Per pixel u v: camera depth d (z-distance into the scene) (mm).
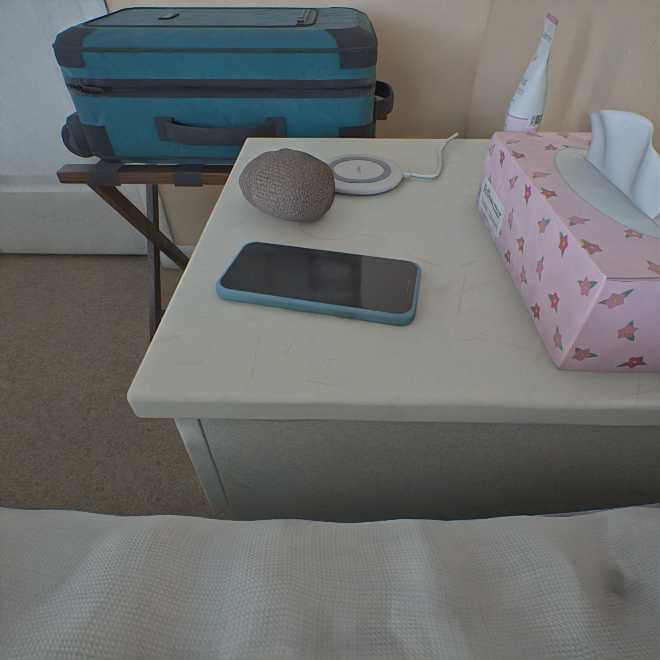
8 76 1087
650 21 447
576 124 584
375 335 297
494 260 365
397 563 133
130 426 954
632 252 242
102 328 1192
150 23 680
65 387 1037
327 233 398
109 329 1189
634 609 130
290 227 406
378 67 1016
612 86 508
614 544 155
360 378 268
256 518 395
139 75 652
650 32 447
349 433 299
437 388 262
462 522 167
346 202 444
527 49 741
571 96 598
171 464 886
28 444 921
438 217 420
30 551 134
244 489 358
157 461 891
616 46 502
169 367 275
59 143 1197
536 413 260
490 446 307
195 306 320
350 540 151
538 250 297
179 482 857
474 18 948
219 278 331
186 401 260
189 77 652
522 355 282
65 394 1021
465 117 1086
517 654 113
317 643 114
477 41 977
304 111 681
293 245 382
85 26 658
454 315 312
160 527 144
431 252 374
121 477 865
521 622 122
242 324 305
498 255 370
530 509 371
